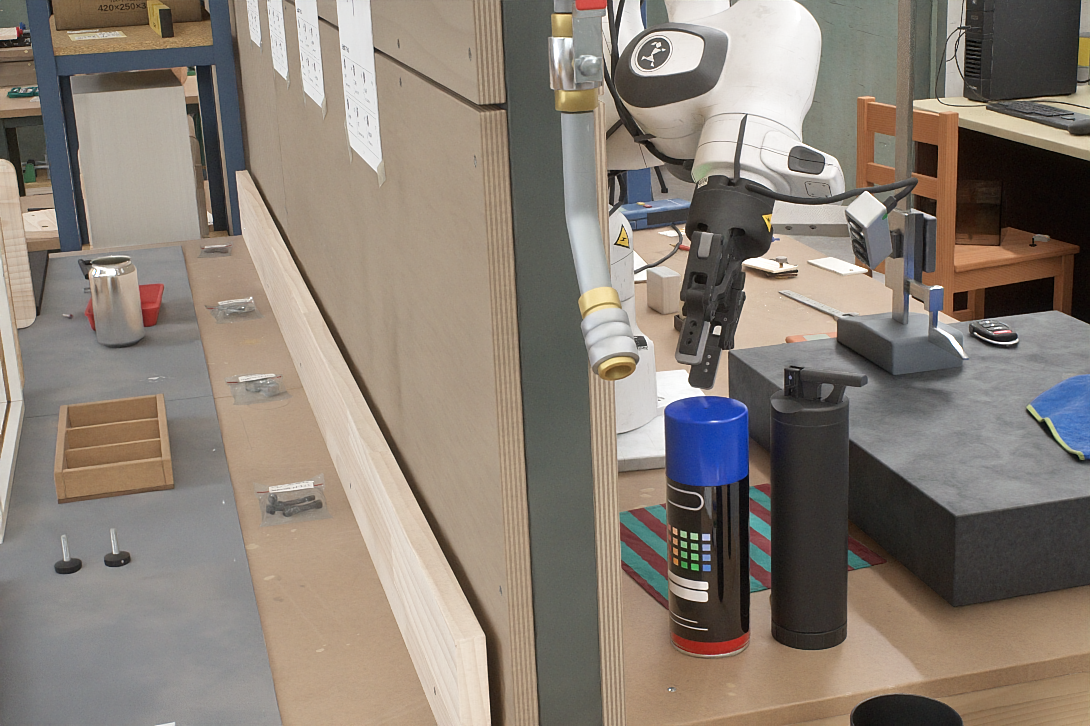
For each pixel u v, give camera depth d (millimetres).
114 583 1475
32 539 1586
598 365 869
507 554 1040
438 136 1091
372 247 1482
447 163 1071
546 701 1074
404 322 1343
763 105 1360
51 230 3911
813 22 1398
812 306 2216
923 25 5820
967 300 4747
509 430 1017
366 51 1364
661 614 1324
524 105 959
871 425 1473
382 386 1530
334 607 1413
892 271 1656
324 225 1863
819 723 1187
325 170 1785
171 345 2246
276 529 1591
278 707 1238
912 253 1629
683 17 1557
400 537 1286
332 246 1807
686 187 7419
